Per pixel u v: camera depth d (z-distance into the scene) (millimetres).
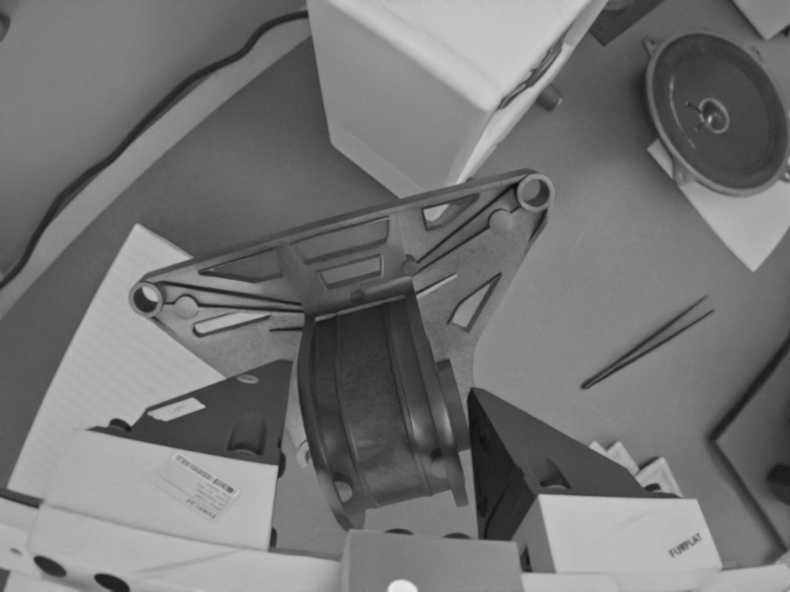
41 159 401
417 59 210
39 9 276
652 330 423
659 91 381
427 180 330
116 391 339
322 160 416
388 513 404
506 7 212
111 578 87
